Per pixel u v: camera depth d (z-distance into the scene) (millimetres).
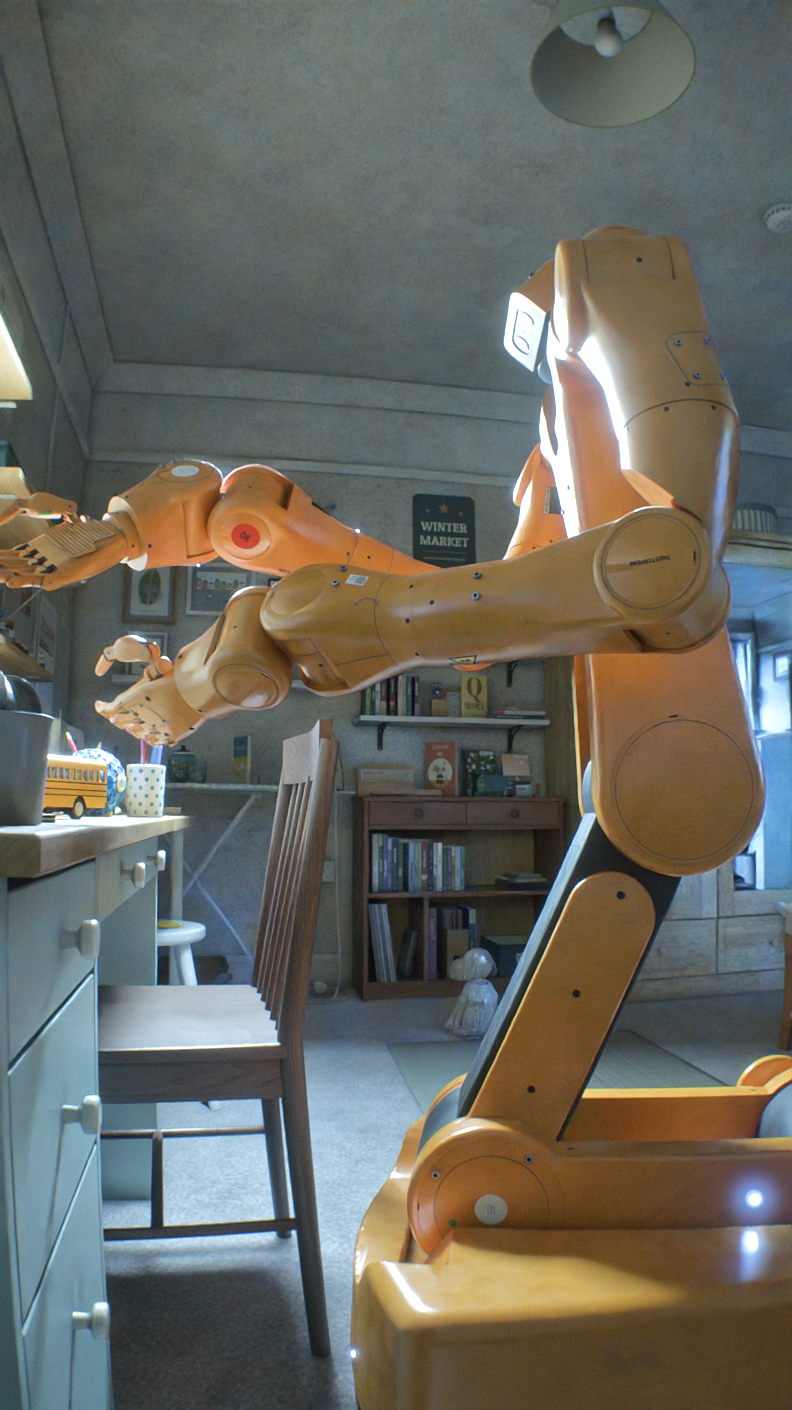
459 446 4081
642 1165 724
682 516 583
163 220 2750
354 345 3636
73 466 3478
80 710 3625
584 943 787
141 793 1559
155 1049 1038
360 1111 2087
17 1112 515
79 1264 692
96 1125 658
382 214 2752
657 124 2274
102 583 3700
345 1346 1074
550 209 2704
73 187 2531
